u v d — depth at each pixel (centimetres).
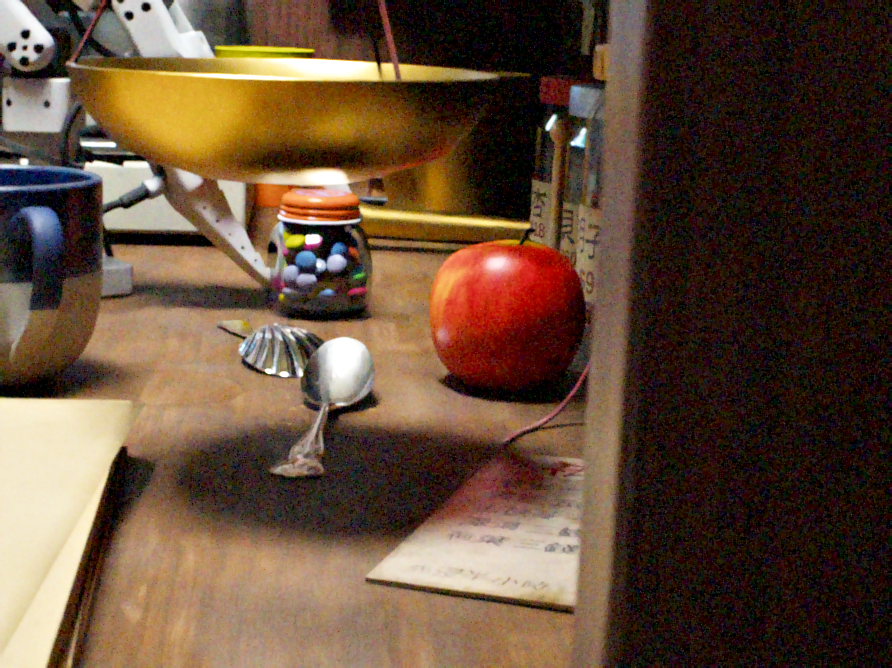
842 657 16.2
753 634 16.1
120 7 80.0
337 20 153.1
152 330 78.5
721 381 15.5
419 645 41.3
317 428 60.2
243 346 72.4
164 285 90.8
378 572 46.0
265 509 51.8
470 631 42.4
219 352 74.4
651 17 14.7
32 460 48.6
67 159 79.2
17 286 62.7
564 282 67.3
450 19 154.1
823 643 16.2
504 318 66.2
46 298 60.5
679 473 15.6
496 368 67.1
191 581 45.1
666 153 14.9
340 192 84.6
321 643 41.2
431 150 50.6
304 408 64.9
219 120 46.8
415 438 61.1
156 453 57.5
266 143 47.4
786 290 15.3
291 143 47.4
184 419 62.3
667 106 14.9
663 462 15.6
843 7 14.8
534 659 40.7
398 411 65.1
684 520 15.7
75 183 63.9
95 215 65.4
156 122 47.7
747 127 15.0
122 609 42.7
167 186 82.7
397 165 50.2
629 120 15.3
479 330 66.5
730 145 15.0
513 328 66.2
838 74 14.9
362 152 48.4
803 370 15.5
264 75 59.7
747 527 15.8
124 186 103.6
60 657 36.4
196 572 45.8
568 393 69.4
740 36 14.8
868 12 14.9
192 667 39.3
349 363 67.1
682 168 15.0
